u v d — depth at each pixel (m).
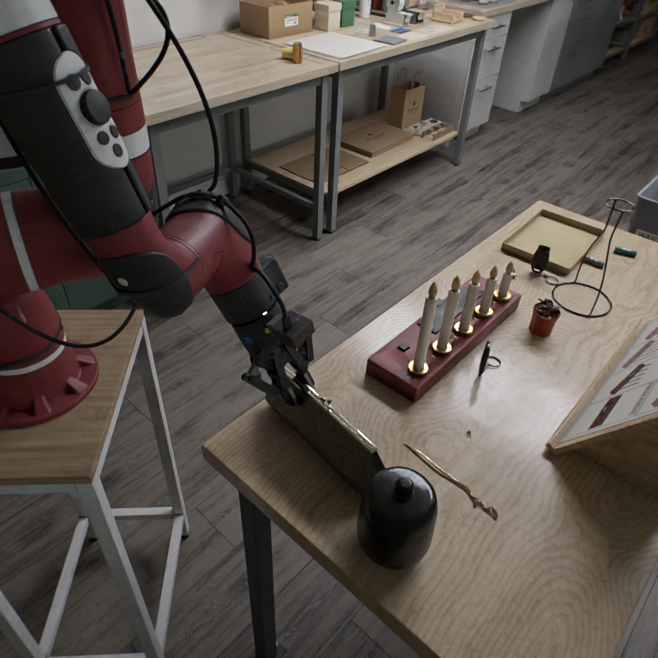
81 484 0.853
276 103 3.395
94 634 1.457
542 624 0.693
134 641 1.447
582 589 0.729
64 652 1.421
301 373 0.875
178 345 2.334
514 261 1.339
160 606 1.390
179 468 1.864
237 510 1.751
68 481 0.846
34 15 0.474
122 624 1.478
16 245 0.699
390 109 3.750
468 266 1.315
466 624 0.690
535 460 0.887
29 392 0.915
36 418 0.913
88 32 0.623
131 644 1.443
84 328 1.106
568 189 3.627
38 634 1.451
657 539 0.788
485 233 3.149
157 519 1.717
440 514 0.806
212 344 2.347
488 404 0.976
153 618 1.493
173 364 2.246
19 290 0.741
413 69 3.998
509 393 0.999
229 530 1.698
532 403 0.982
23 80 0.480
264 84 2.219
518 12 4.396
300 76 2.344
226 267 0.721
